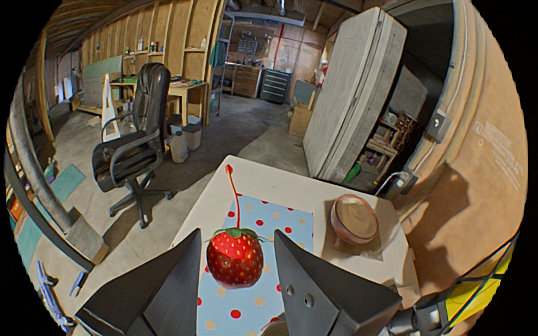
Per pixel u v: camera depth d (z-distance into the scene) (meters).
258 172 0.455
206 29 1.606
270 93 4.164
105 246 0.658
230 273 0.063
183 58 1.813
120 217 0.931
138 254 0.784
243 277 0.063
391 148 1.916
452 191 0.261
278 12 2.263
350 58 1.242
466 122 0.211
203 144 2.016
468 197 0.189
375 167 2.382
